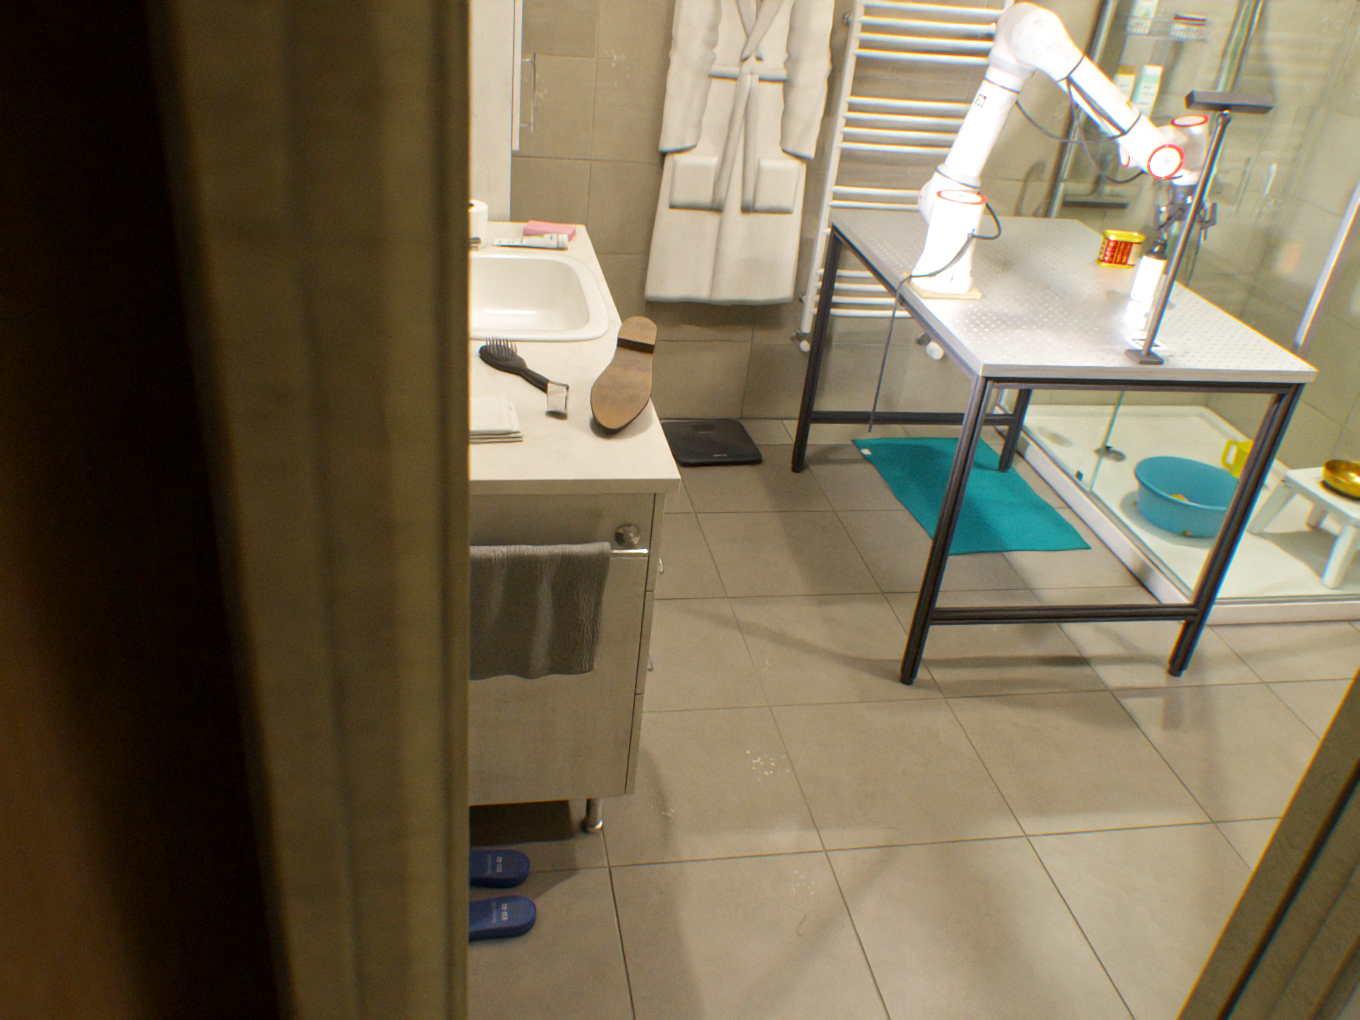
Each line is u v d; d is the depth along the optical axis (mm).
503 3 2713
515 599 1820
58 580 363
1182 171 2641
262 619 295
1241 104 2144
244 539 282
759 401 4007
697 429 3874
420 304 264
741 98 3373
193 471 563
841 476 3718
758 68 3343
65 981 366
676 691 2687
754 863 2244
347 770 334
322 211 249
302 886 348
